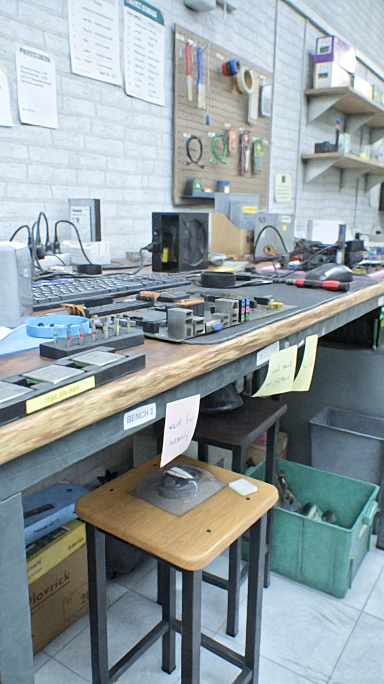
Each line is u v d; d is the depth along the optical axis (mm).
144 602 1527
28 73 1387
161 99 1846
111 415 484
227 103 2171
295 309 837
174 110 1894
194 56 1941
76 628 1429
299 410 2131
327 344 2058
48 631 1367
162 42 1813
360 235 3811
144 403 524
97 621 1037
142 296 841
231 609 1389
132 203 1802
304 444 2148
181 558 838
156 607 1509
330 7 2958
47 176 1487
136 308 798
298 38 2679
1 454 373
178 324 621
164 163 1917
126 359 499
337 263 1182
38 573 1292
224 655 1171
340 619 1473
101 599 1034
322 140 3132
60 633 1405
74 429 433
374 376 1938
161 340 636
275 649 1368
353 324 2033
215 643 1194
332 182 3368
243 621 1461
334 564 1532
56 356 545
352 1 3221
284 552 1616
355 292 1053
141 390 500
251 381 2782
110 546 1543
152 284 1030
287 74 2633
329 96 2820
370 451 1792
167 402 557
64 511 1399
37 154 1448
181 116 1926
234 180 2304
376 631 1432
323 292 1022
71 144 1543
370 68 3632
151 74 1789
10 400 387
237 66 2066
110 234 1733
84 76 1548
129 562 1586
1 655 413
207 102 2051
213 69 2053
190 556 836
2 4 1300
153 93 1809
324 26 2872
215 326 653
